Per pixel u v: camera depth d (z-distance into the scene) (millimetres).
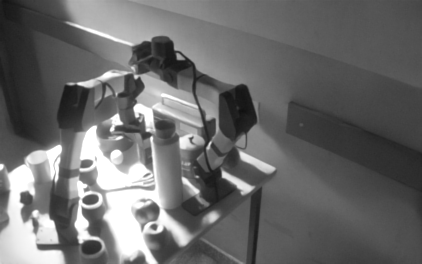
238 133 1206
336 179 1485
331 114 1391
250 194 1523
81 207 1352
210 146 1333
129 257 1231
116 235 1349
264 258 1941
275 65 1459
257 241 1923
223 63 1613
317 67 1352
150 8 1748
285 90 1476
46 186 1544
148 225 1294
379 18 1145
